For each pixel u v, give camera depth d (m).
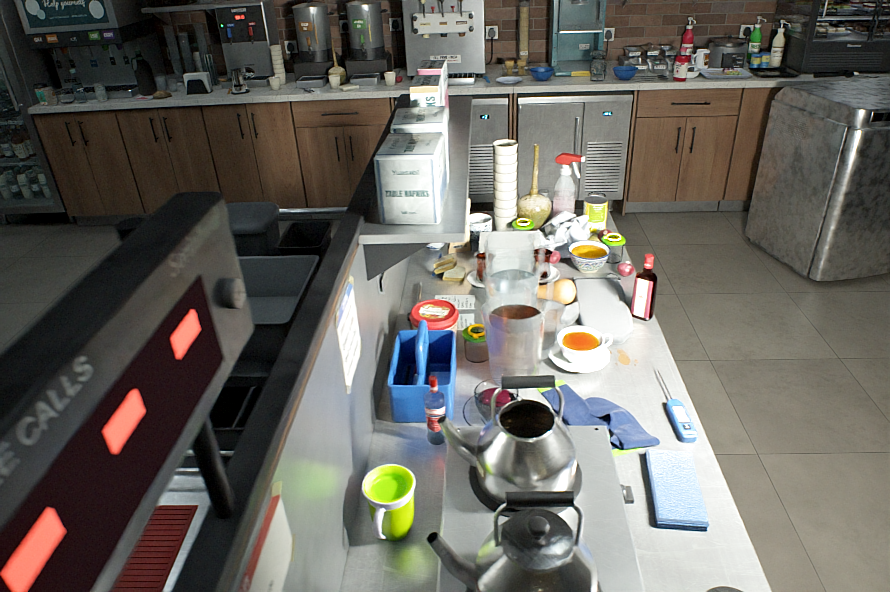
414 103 1.460
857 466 2.290
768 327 3.090
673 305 3.303
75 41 4.024
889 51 3.794
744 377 2.768
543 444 0.980
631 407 1.312
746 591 0.940
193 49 4.580
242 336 0.511
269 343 1.556
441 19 3.885
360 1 4.042
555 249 1.908
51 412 0.281
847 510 2.123
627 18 4.338
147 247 0.392
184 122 4.106
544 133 4.035
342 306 1.017
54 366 0.288
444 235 1.141
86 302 0.336
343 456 1.016
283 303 1.831
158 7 4.181
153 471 0.368
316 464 0.856
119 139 4.185
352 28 4.106
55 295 3.697
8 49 3.944
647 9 4.302
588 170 4.157
